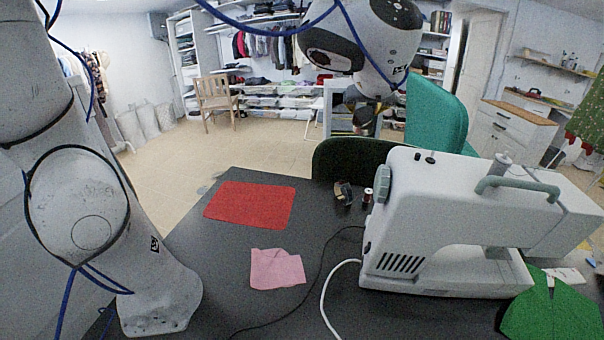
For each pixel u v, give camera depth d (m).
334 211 0.580
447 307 0.295
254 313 0.338
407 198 0.226
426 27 1.850
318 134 2.718
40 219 0.092
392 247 0.283
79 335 0.286
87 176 0.130
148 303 0.260
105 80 1.899
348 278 0.397
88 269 0.350
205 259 0.448
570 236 0.152
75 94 0.304
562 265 0.269
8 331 0.144
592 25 0.967
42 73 0.102
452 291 0.292
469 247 0.326
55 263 0.270
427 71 2.138
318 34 0.228
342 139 0.718
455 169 0.250
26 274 0.205
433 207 0.220
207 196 0.658
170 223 1.429
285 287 0.389
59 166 0.122
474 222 0.208
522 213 0.173
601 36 0.951
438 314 0.289
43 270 0.241
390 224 0.258
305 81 3.017
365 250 0.354
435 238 0.245
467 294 0.285
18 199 0.209
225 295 0.369
